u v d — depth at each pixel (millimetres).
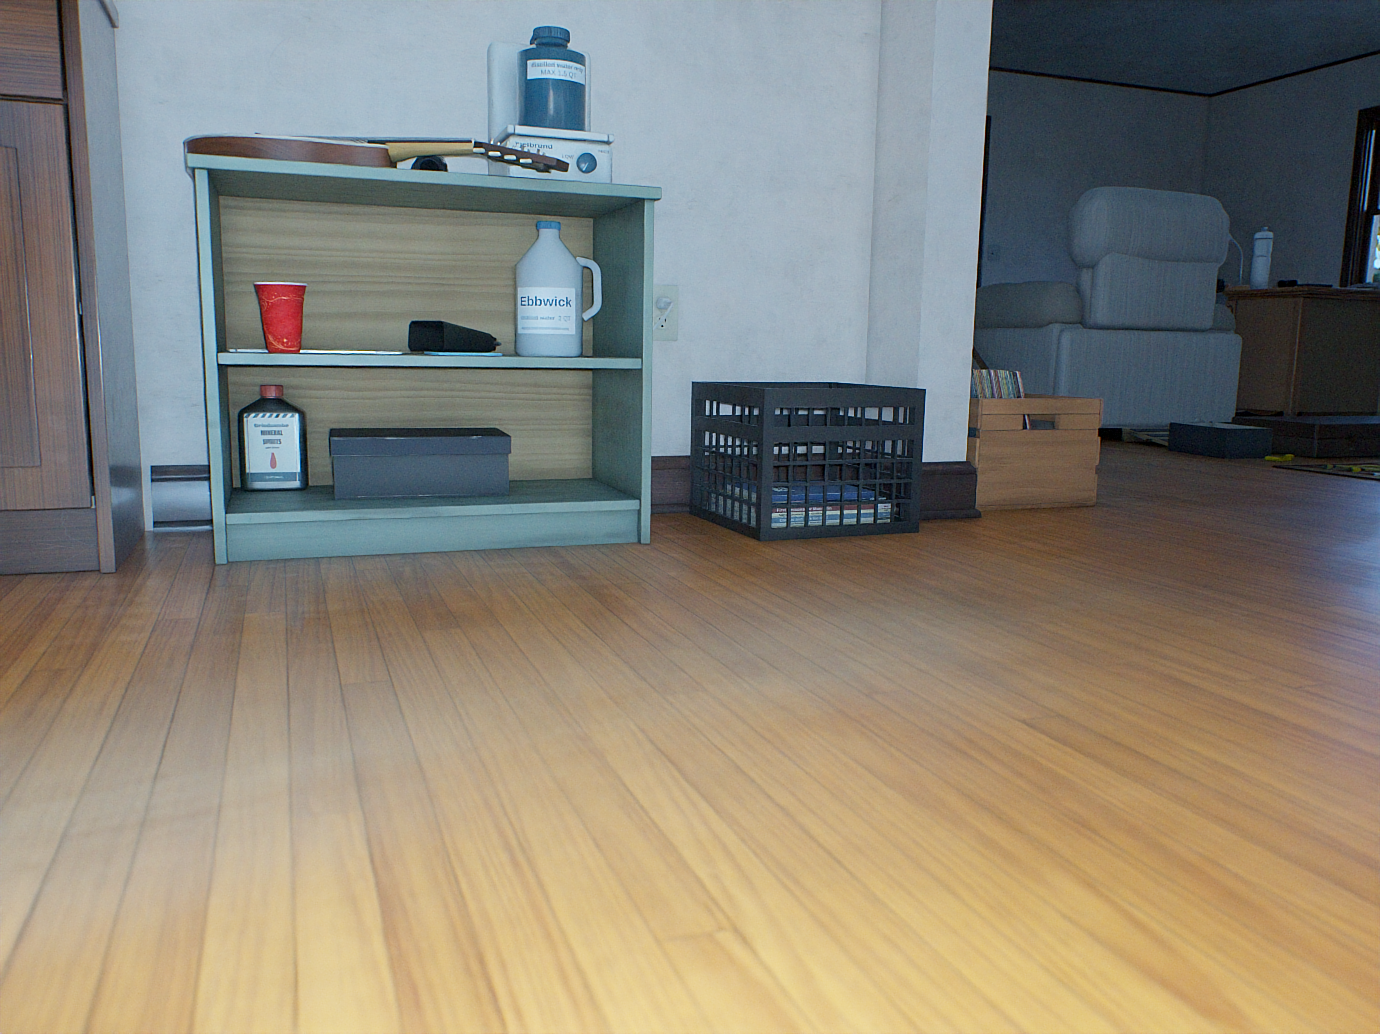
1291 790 903
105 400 1609
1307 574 1800
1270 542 2103
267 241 1973
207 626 1350
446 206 2024
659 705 1086
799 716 1061
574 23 2134
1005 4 6686
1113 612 1511
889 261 2361
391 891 710
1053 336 4372
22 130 1499
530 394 2183
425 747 962
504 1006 589
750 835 801
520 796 862
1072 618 1473
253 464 1952
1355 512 2533
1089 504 2554
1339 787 911
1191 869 761
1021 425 2452
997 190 8344
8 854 751
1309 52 7615
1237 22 6960
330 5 1979
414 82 2049
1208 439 3859
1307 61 7848
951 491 2325
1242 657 1298
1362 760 973
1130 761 960
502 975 618
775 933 668
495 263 2120
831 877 740
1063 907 706
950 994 608
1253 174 8539
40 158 1511
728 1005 594
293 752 945
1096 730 1038
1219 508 2557
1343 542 2119
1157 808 862
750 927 674
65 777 883
